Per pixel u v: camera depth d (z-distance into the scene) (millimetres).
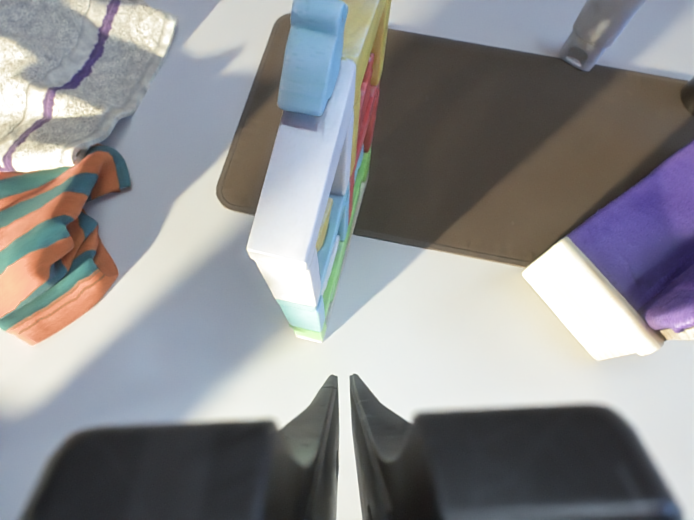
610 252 289
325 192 146
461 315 322
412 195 354
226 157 362
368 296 325
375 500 75
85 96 359
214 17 420
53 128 345
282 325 316
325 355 309
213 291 324
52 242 287
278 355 308
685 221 294
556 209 353
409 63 403
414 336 316
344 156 187
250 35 413
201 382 301
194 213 346
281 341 312
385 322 319
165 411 293
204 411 294
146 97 385
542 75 402
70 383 298
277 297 198
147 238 337
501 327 320
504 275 334
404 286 329
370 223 344
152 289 323
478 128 379
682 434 296
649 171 368
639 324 255
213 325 315
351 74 147
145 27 396
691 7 442
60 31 383
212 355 307
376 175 359
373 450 82
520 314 323
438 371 307
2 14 372
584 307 289
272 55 402
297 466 53
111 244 335
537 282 319
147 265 330
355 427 120
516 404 301
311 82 135
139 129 373
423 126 378
